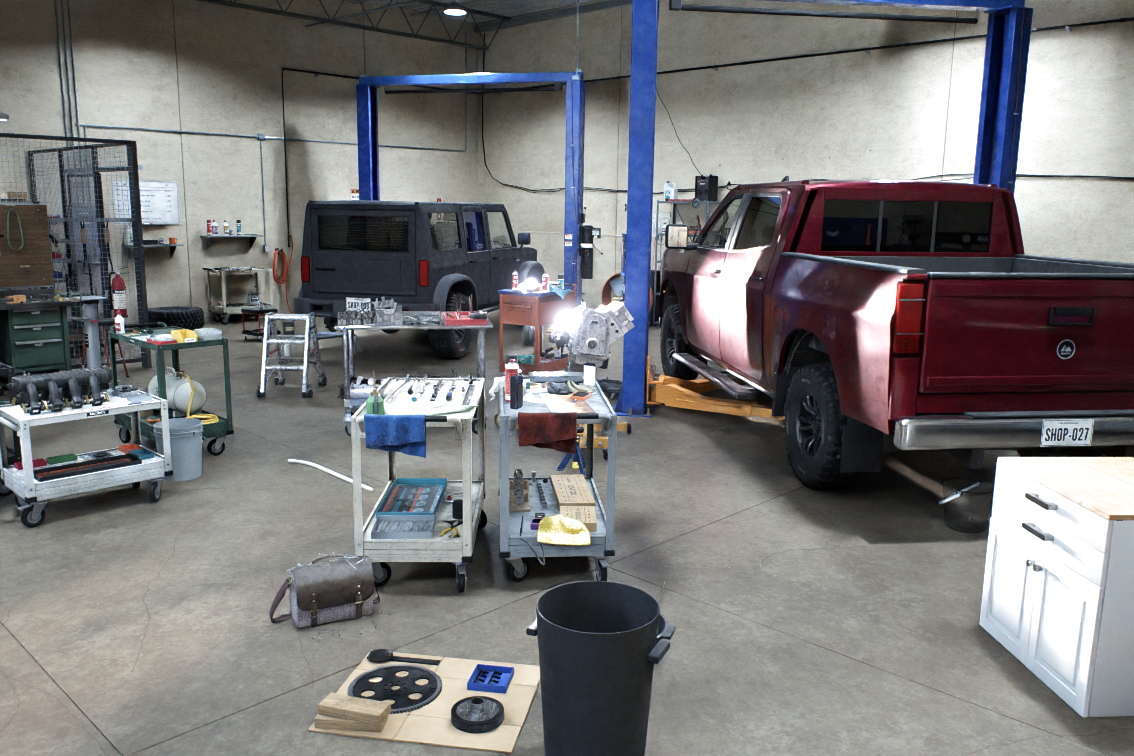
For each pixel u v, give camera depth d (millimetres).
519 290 9224
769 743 3187
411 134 16344
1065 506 3493
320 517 5409
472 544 4453
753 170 13334
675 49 14033
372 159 14368
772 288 6641
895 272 4970
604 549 4447
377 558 4334
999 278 4907
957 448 4969
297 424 7671
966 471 6579
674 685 3564
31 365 8804
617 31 14776
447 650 3817
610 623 3161
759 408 7646
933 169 11525
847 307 5401
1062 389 5071
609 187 15291
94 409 5355
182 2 13218
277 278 14800
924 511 5685
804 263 6172
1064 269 6219
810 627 4078
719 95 13584
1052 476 3700
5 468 5392
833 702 3459
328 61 14992
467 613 4166
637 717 2895
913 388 4959
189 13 13309
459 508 4657
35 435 7185
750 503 5788
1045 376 5037
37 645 3806
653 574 4642
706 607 4267
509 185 16982
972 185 6778
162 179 13358
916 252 6764
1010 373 5010
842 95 12247
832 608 4277
